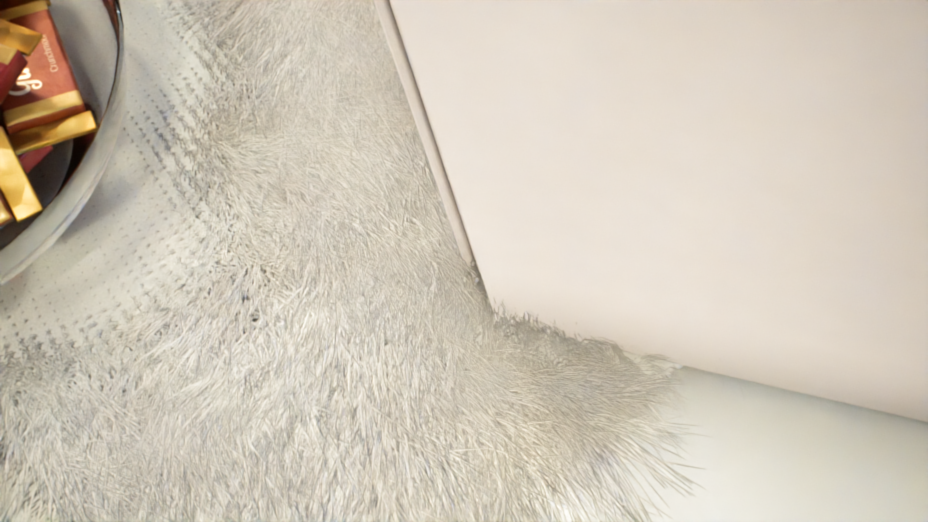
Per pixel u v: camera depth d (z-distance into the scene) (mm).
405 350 583
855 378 542
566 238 519
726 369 571
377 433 558
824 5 368
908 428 560
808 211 453
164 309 633
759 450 567
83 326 644
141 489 604
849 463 558
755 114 418
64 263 660
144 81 696
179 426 586
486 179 500
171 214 660
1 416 611
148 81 696
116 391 600
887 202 435
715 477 566
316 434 579
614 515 555
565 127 455
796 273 489
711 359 567
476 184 505
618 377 570
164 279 646
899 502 548
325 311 581
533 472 549
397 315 590
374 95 629
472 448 552
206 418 585
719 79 409
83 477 588
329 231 608
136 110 690
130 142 679
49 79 649
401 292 604
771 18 379
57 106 640
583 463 553
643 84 422
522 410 565
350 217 614
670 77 415
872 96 393
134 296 643
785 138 423
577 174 478
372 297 607
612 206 489
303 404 573
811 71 392
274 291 610
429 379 577
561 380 571
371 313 594
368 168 614
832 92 397
